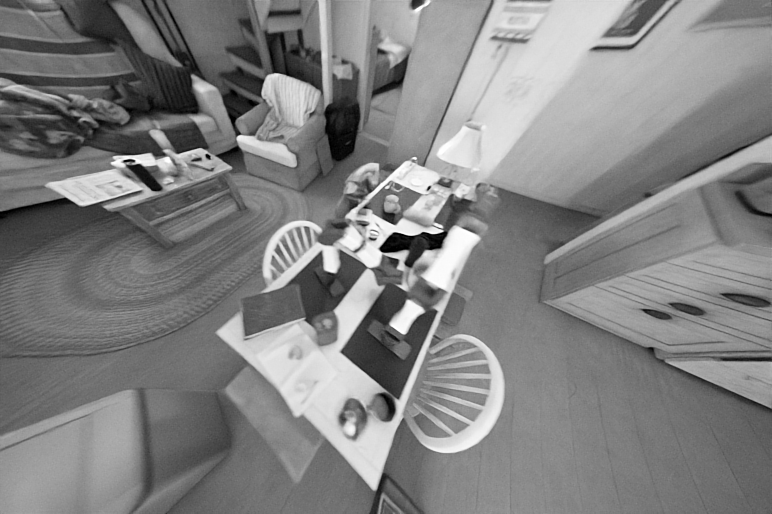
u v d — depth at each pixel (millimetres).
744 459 1537
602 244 1817
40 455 700
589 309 1782
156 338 1542
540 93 1566
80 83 2297
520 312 1912
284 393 782
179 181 1798
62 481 689
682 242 1388
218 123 2695
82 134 2032
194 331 1585
